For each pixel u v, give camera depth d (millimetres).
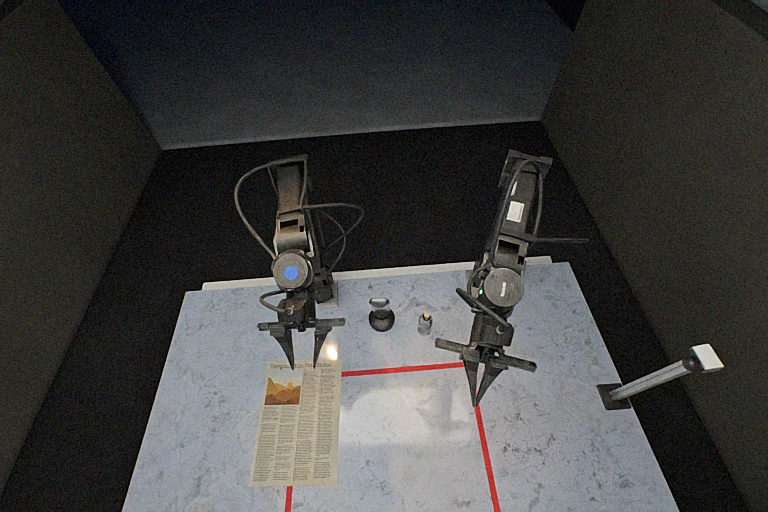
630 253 1911
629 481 742
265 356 938
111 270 2173
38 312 1737
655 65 1647
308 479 771
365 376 896
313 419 842
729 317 1384
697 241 1499
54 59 1920
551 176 2463
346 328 974
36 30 1819
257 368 920
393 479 764
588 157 2223
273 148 2789
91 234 2090
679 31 1507
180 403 877
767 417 1268
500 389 862
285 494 757
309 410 854
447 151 2665
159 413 866
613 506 719
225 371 919
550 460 771
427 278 1053
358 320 986
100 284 2116
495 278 521
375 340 950
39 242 1766
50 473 1545
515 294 509
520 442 794
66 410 1698
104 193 2212
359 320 986
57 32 1948
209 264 2163
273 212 2387
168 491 770
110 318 1978
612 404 819
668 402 1594
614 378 863
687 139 1509
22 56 1736
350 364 916
